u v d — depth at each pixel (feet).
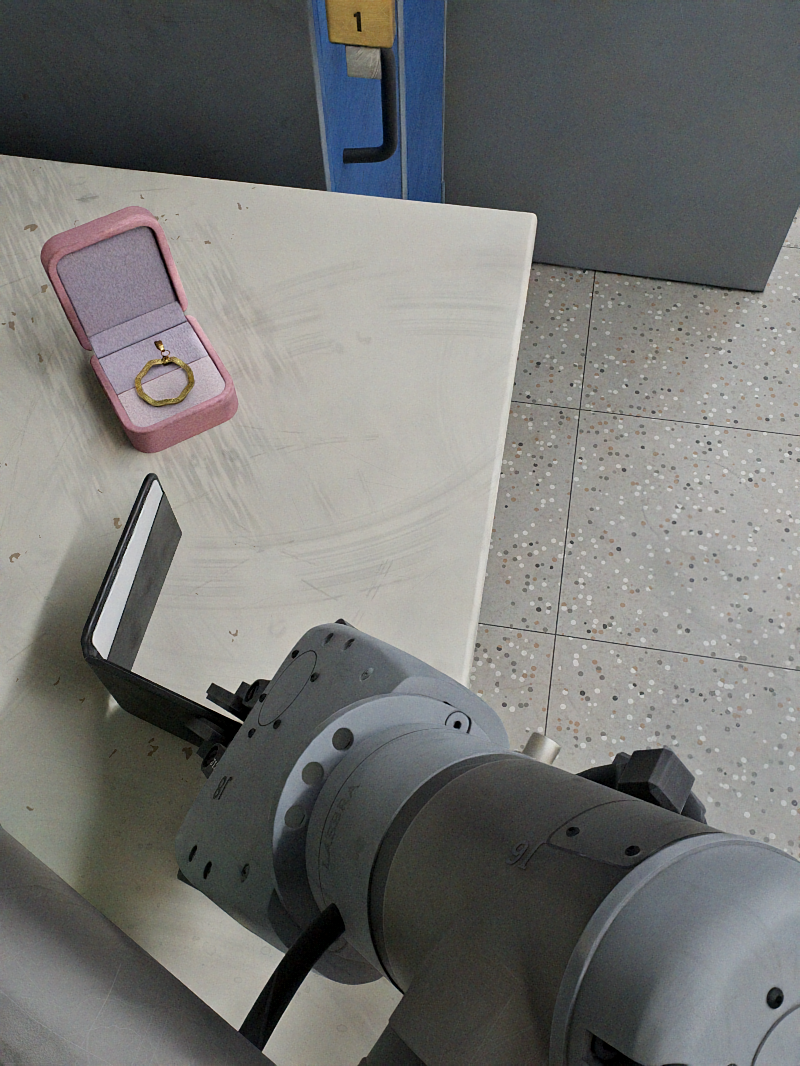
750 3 4.447
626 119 5.046
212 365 1.897
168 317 1.939
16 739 1.629
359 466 1.858
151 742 1.621
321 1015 1.430
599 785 0.731
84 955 0.654
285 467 1.861
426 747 0.854
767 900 0.530
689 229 5.548
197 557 1.777
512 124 5.201
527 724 4.681
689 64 4.737
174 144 2.378
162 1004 0.650
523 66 4.912
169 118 2.316
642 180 5.335
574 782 0.727
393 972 0.756
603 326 5.774
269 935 0.953
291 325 2.018
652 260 5.788
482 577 1.751
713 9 4.500
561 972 0.564
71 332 2.022
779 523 5.147
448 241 2.114
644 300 5.856
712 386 5.558
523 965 0.592
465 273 2.072
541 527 5.168
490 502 1.817
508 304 2.031
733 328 5.743
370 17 2.021
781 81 4.722
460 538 1.782
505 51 4.864
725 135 5.015
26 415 1.929
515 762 0.785
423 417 1.906
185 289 2.069
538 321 5.803
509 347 1.980
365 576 1.751
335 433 1.894
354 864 0.804
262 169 2.396
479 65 4.955
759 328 5.739
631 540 5.121
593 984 0.542
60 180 2.222
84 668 1.683
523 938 0.601
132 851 1.542
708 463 5.326
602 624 4.908
